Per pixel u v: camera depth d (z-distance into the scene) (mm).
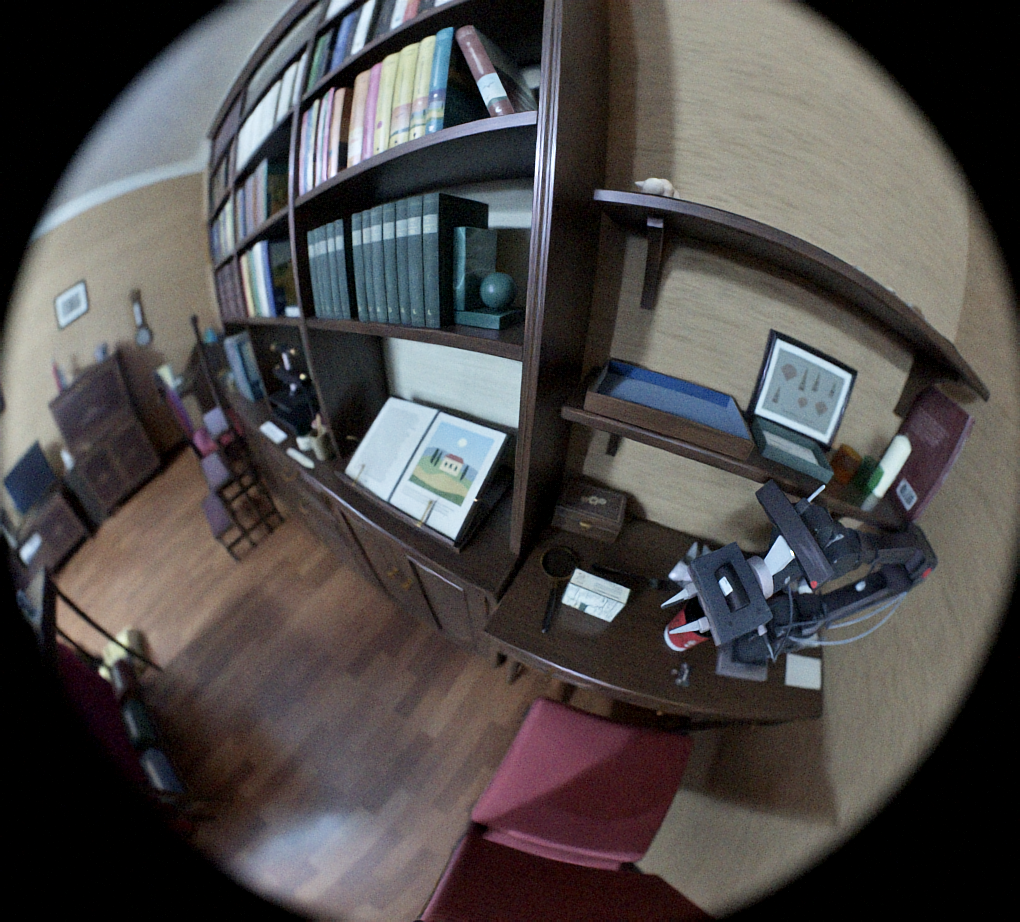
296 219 410
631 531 656
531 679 931
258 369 872
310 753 500
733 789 232
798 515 189
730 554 284
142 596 634
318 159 319
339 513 764
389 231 353
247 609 931
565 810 281
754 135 194
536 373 354
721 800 227
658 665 388
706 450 343
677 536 639
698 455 348
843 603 222
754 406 412
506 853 149
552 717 503
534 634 454
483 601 565
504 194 442
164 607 686
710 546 606
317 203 411
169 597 751
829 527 183
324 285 473
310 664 829
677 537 636
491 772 596
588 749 416
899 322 142
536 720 498
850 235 188
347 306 480
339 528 867
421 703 806
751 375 422
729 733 431
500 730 746
